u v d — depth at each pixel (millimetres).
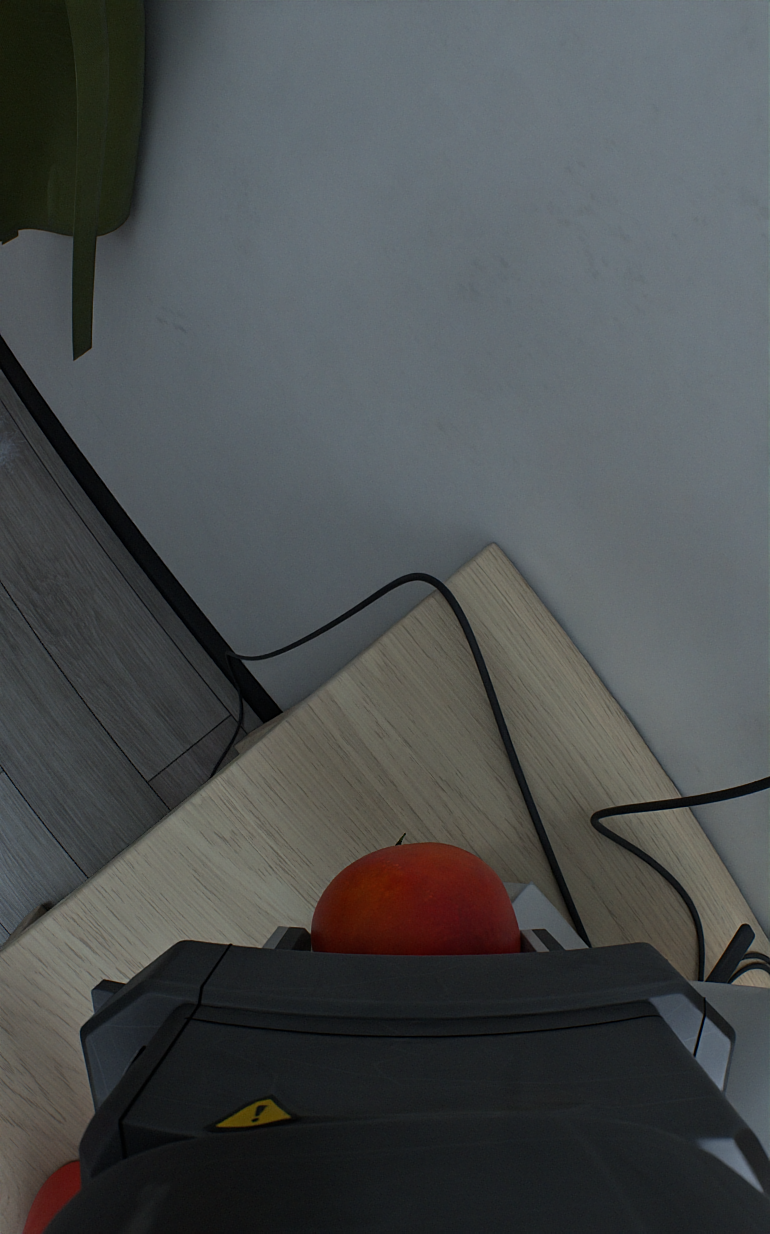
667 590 400
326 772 401
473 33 248
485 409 425
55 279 765
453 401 440
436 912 155
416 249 378
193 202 488
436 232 359
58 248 707
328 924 163
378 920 155
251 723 1153
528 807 435
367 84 308
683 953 452
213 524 842
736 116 201
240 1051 83
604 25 212
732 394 290
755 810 436
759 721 393
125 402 823
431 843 180
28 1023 298
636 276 289
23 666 1046
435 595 457
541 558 469
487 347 391
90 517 1150
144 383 752
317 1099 70
